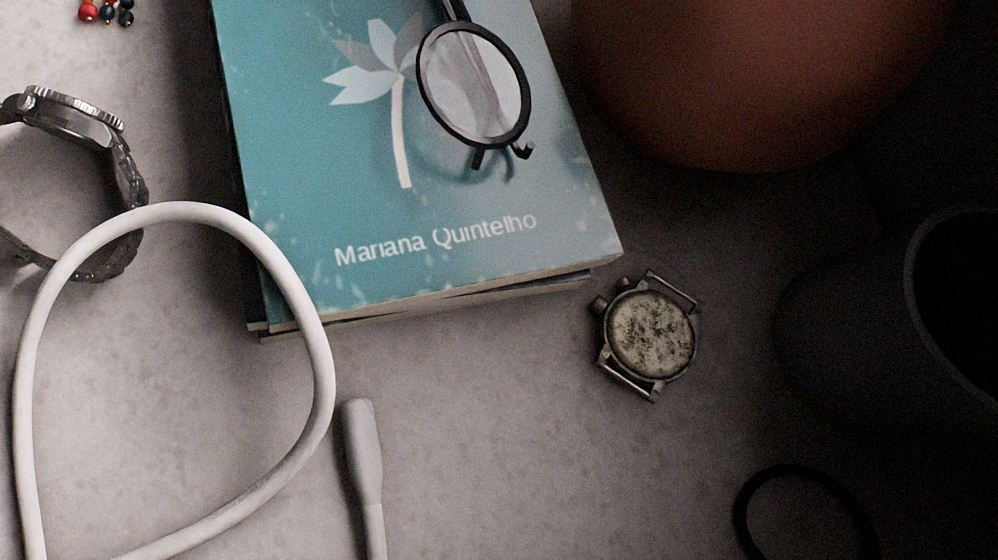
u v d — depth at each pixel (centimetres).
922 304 34.5
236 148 33.0
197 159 38.2
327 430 33.3
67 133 34.8
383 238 31.3
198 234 36.7
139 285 35.7
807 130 30.0
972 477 33.0
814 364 32.0
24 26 41.1
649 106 32.4
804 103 28.7
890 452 33.2
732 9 28.1
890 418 29.9
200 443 33.0
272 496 31.2
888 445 33.3
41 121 34.8
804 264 36.5
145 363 34.3
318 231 31.4
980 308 32.2
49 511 31.8
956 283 32.6
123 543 31.4
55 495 32.0
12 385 33.8
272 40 34.9
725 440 33.3
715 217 37.5
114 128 36.0
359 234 31.4
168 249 36.4
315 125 33.3
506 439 33.3
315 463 32.8
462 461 32.9
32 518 31.0
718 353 34.8
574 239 31.4
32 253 34.5
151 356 34.4
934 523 32.2
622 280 35.4
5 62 40.2
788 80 28.2
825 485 32.4
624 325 34.1
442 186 32.3
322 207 31.8
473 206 31.9
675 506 32.2
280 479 31.0
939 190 35.1
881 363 28.5
